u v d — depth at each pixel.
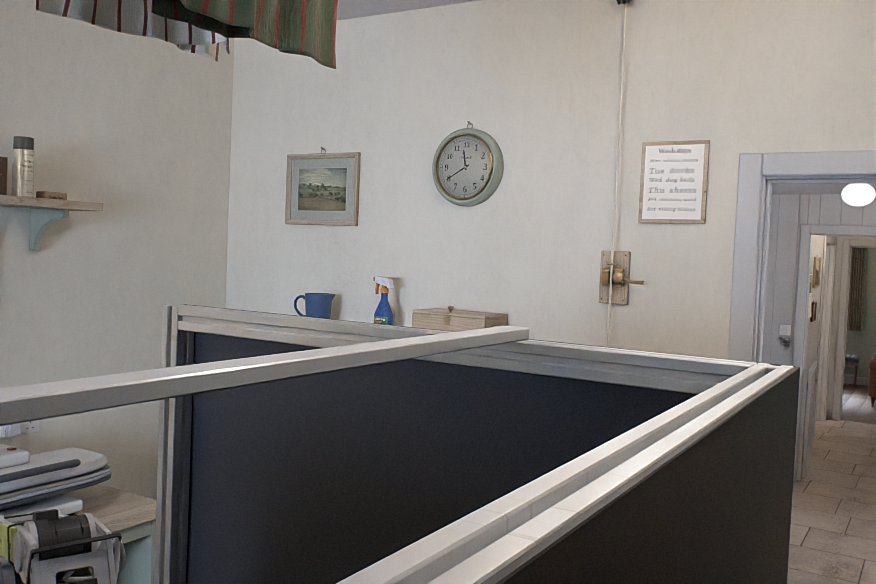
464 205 3.072
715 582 0.603
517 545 0.323
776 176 2.528
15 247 2.911
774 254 6.837
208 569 1.441
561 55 2.897
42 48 2.953
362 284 3.366
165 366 1.434
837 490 6.569
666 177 2.692
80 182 3.113
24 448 2.983
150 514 2.696
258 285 3.669
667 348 2.710
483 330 1.049
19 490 2.437
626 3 2.725
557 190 2.910
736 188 2.591
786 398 0.863
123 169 3.272
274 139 3.611
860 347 12.652
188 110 3.532
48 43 2.972
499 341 1.042
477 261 3.082
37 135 2.956
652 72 2.727
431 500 1.203
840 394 9.560
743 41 2.575
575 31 2.868
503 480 1.142
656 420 0.589
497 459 1.146
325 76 3.457
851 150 2.419
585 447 1.079
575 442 1.087
